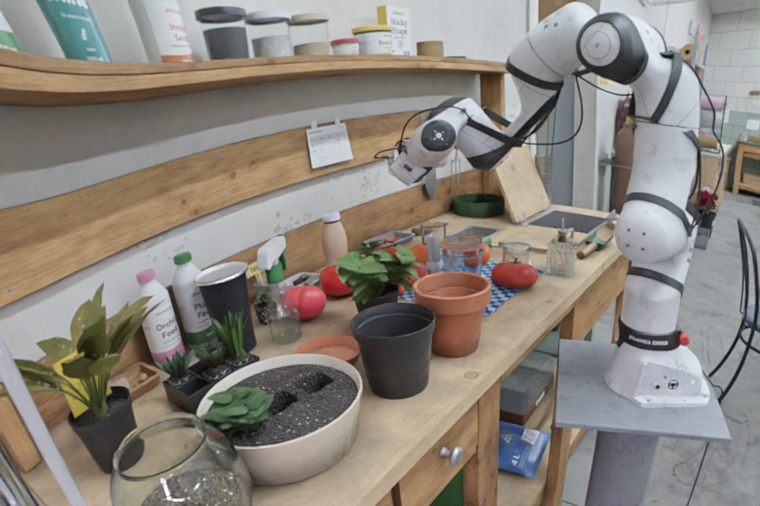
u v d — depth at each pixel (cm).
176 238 95.6
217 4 80.3
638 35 60.9
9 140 62.6
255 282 113.3
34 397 76.8
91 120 70.4
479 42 157.9
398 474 70.9
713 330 293.3
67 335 81.3
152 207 85.5
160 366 81.2
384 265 88.9
